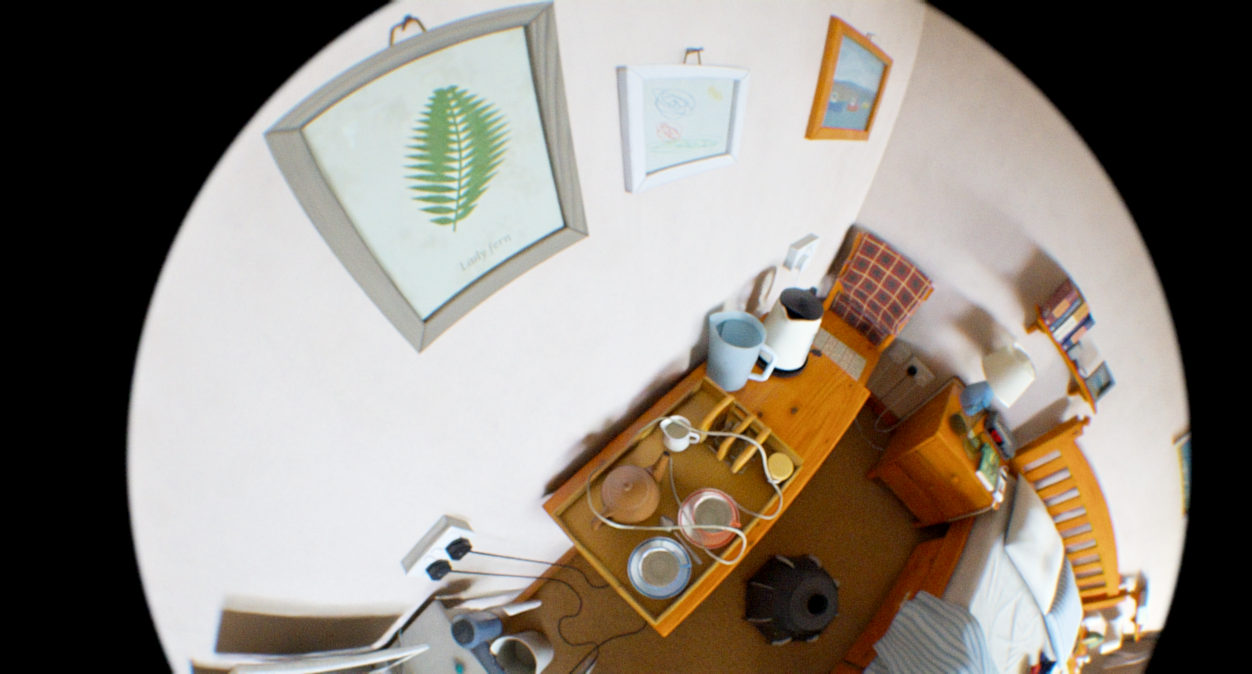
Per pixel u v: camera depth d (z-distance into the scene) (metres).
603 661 1.235
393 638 0.598
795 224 0.667
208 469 0.084
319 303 0.146
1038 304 0.503
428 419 0.345
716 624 1.291
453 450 0.421
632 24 0.099
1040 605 0.645
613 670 1.221
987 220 0.490
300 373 0.163
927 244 0.780
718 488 0.751
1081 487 0.552
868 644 1.095
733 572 1.368
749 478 0.759
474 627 0.558
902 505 1.452
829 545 1.397
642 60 0.150
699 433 0.728
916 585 1.104
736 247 0.580
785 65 0.203
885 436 1.588
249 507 0.150
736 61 0.183
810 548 1.396
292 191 0.054
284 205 0.059
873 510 1.448
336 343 0.184
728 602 1.324
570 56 0.116
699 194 0.388
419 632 0.591
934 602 0.852
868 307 1.119
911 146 0.507
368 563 0.389
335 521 0.289
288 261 0.095
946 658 0.622
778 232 0.644
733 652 1.245
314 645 0.325
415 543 0.475
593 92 0.167
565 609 1.313
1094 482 0.468
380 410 0.274
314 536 0.262
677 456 0.778
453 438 0.405
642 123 0.217
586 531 0.719
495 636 0.640
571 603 1.322
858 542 1.396
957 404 0.990
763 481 0.756
